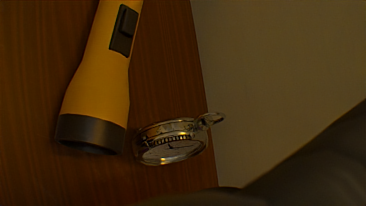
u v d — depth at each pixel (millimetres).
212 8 283
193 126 189
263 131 257
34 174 161
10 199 148
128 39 183
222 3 274
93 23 187
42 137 169
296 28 228
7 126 154
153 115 232
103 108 159
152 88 235
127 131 213
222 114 180
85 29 199
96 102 159
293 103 236
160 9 251
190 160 253
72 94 162
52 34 181
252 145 265
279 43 240
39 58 173
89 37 183
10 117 156
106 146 155
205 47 293
